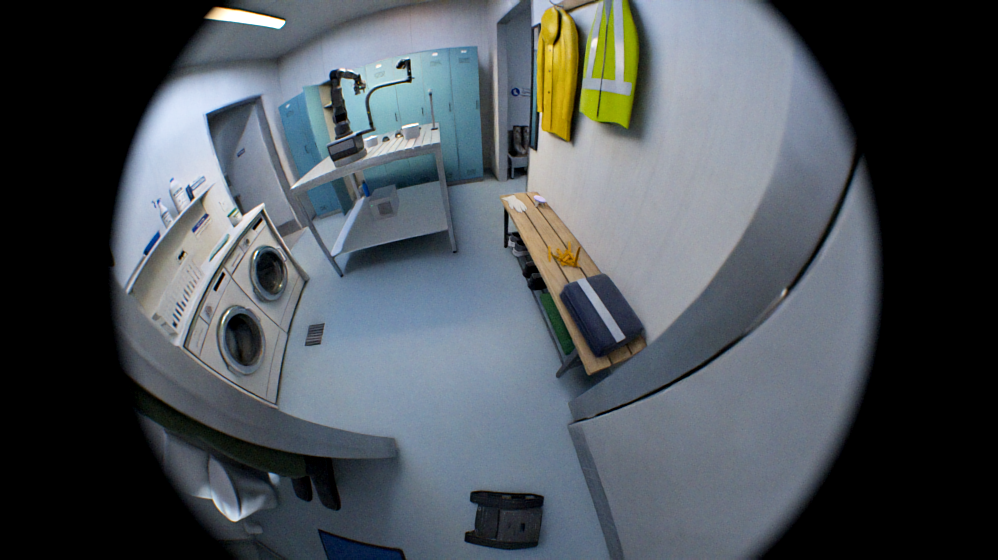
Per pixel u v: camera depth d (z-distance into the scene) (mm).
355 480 631
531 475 736
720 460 127
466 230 1999
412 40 1405
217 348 437
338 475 622
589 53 508
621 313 777
